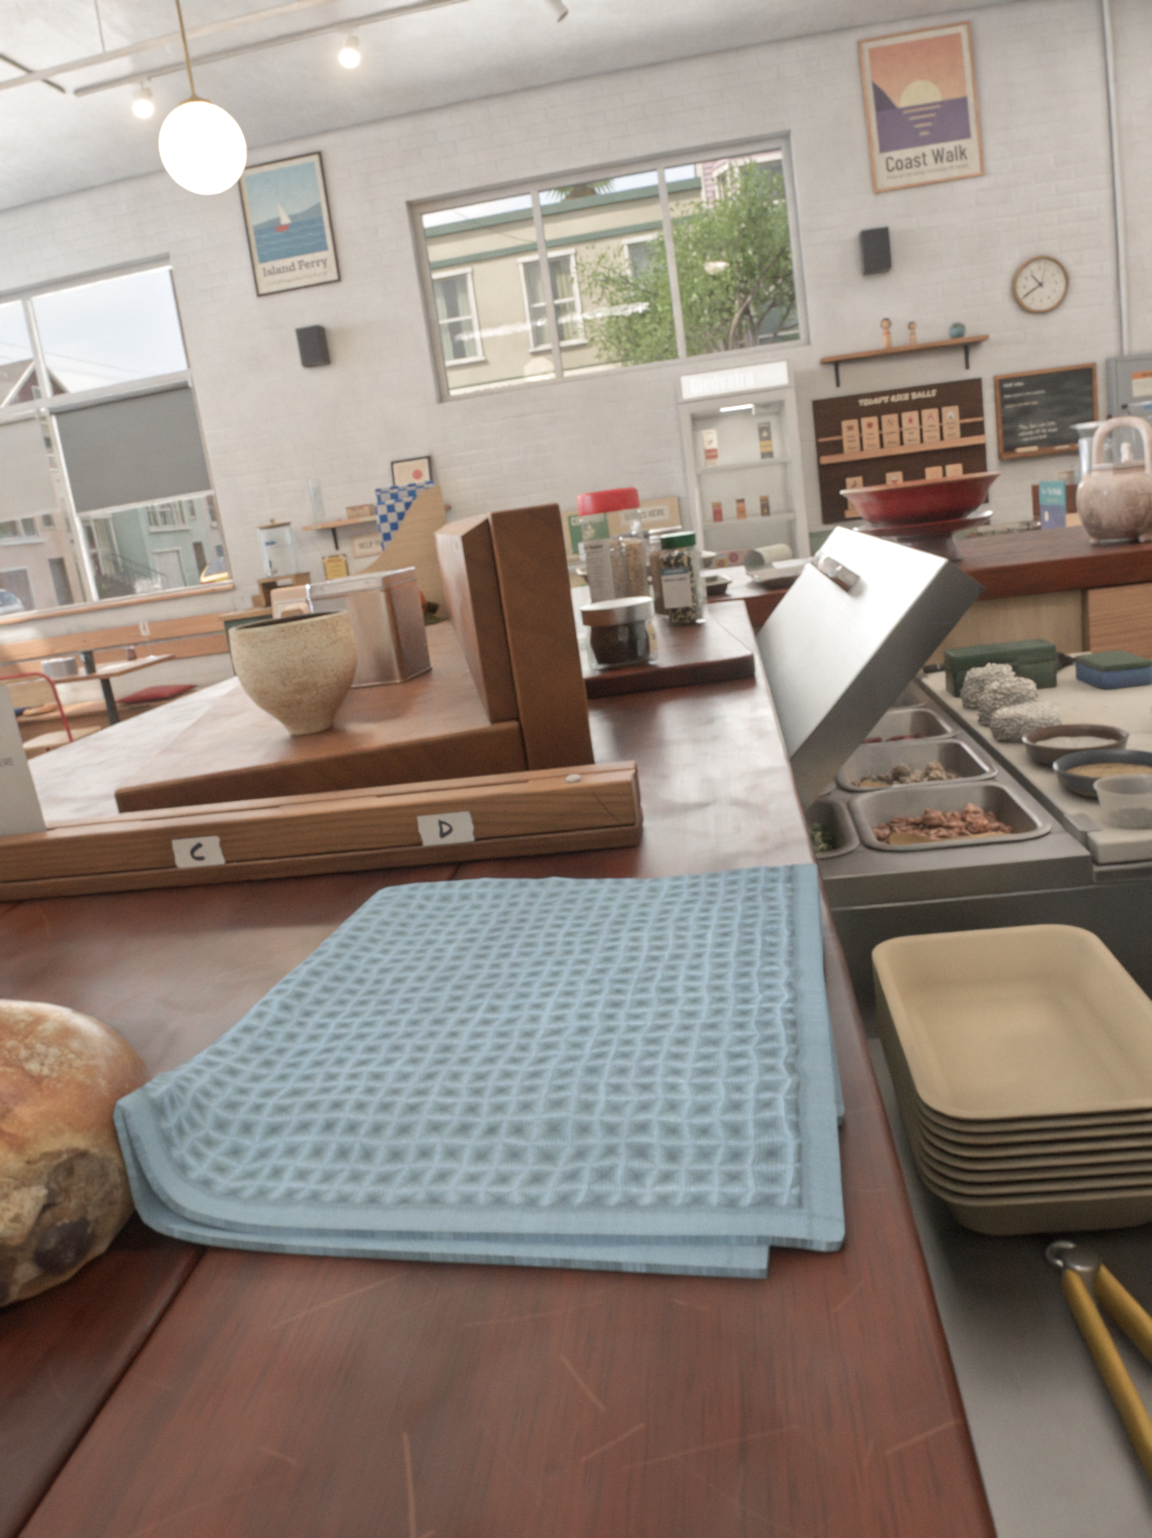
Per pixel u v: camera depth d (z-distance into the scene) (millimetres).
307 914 496
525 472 6148
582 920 413
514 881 457
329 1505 184
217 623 6607
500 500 6208
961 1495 168
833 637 1009
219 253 6038
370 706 826
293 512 6386
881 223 5555
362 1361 218
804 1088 278
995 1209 557
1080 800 909
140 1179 266
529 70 5360
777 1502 173
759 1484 177
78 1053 273
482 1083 302
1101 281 5484
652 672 934
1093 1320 479
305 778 665
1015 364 5651
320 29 4556
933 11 5209
